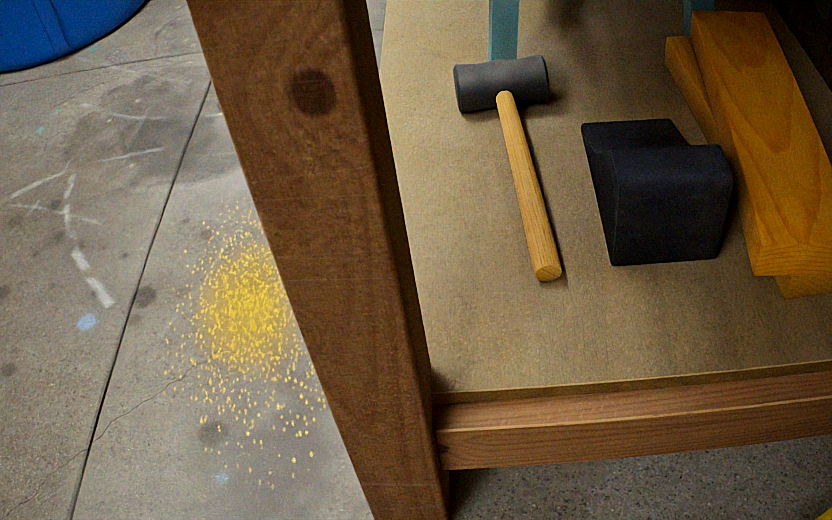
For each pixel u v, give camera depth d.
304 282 0.450
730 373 0.585
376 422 0.564
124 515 0.756
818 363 0.577
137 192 1.134
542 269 0.658
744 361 0.586
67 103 1.357
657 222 0.631
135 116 1.286
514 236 0.714
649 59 0.894
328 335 0.487
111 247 1.054
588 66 0.896
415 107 0.874
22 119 1.345
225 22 0.325
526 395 0.607
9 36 1.412
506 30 0.855
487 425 0.599
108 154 1.217
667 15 0.964
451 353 0.631
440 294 0.676
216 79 0.347
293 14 0.322
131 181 1.156
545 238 0.674
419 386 0.531
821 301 0.615
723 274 0.652
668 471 0.725
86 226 1.095
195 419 0.836
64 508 0.767
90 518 0.756
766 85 0.713
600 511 0.706
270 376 0.867
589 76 0.881
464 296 0.671
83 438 0.831
